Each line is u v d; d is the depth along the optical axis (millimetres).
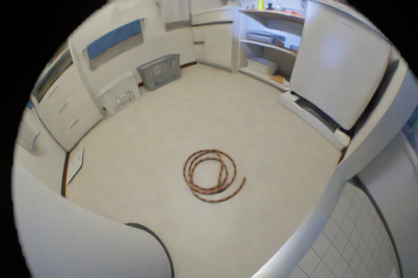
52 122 332
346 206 557
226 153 679
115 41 415
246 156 672
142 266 267
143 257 295
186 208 556
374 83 247
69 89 331
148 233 473
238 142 712
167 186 598
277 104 905
